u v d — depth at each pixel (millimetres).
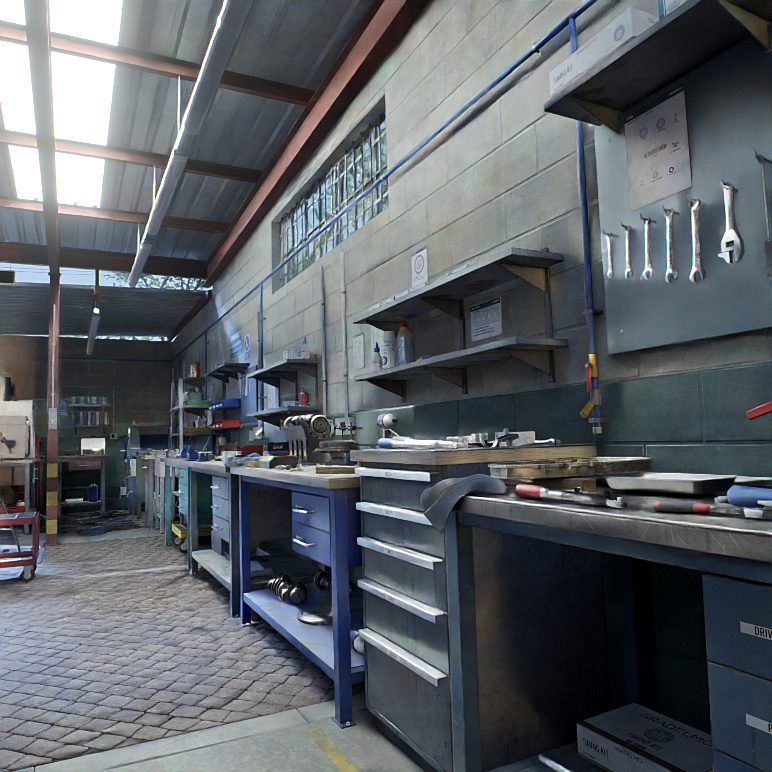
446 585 1763
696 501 1192
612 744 1531
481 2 2629
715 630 925
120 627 3543
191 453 4932
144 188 5653
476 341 2643
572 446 1987
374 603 2174
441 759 1773
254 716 2344
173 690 2613
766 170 1503
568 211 2158
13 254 6688
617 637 1945
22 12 3408
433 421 2950
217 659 2978
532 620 1857
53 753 2089
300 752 2061
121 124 4583
